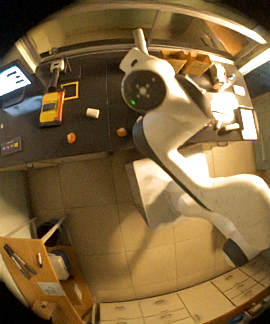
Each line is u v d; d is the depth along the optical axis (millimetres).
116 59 852
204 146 1474
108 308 1533
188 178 336
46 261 844
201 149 1058
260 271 1693
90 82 826
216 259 2046
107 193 1770
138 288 1829
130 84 233
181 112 268
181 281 1945
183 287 1954
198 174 360
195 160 1049
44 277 831
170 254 1908
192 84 262
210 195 315
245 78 2095
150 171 994
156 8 489
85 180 1725
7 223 1014
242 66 971
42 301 792
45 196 1630
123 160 1803
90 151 833
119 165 1795
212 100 970
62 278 1259
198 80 953
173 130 302
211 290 1687
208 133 960
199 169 1054
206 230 1999
